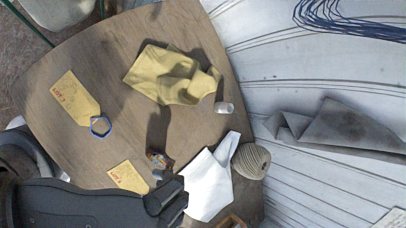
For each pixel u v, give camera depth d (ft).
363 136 0.373
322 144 0.666
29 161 0.864
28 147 0.893
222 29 1.069
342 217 0.713
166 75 0.889
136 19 0.736
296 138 0.841
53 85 0.597
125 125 0.851
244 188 1.651
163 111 0.950
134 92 0.839
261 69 1.026
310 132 0.710
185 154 1.097
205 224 1.442
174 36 0.876
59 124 0.656
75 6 1.317
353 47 0.305
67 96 0.652
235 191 1.558
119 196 0.200
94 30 0.640
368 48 0.218
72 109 0.680
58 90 0.618
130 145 0.888
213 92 1.112
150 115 0.914
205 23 0.961
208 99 1.101
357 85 0.378
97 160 0.801
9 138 0.764
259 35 0.833
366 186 0.430
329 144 0.591
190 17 0.895
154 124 0.938
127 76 0.794
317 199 1.055
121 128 0.842
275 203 2.038
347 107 0.480
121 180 0.893
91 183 0.799
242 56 1.106
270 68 0.944
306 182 1.165
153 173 0.428
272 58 0.872
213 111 1.146
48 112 0.611
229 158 1.243
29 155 0.904
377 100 0.275
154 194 0.246
